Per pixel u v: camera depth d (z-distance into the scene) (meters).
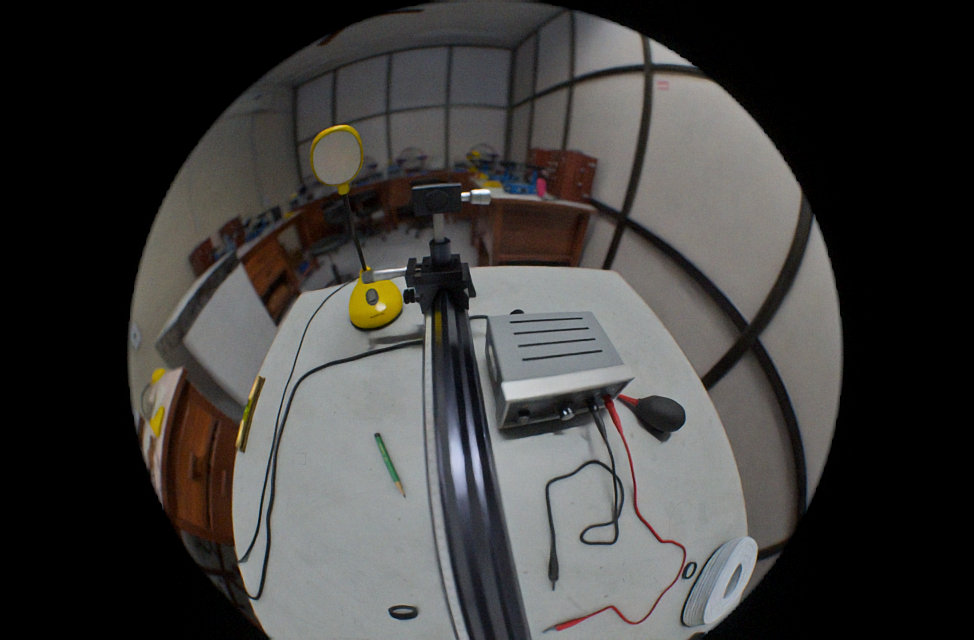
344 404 0.264
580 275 0.510
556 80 0.849
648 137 0.548
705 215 0.491
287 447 0.209
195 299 0.379
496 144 2.552
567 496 0.206
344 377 0.292
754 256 0.312
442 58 0.990
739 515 0.115
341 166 0.155
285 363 0.298
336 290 0.432
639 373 0.320
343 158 0.145
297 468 0.195
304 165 1.909
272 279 1.377
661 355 0.350
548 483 0.214
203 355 0.471
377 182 2.314
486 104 1.909
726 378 0.552
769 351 0.316
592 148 1.028
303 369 0.294
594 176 1.051
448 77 1.366
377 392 0.281
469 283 0.283
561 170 1.065
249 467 0.169
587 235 1.474
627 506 0.190
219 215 0.720
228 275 0.643
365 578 0.126
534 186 1.174
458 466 0.149
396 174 2.328
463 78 1.427
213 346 0.559
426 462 0.186
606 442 0.211
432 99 1.706
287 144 1.292
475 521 0.127
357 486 0.199
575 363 0.229
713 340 0.622
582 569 0.145
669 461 0.220
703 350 0.685
